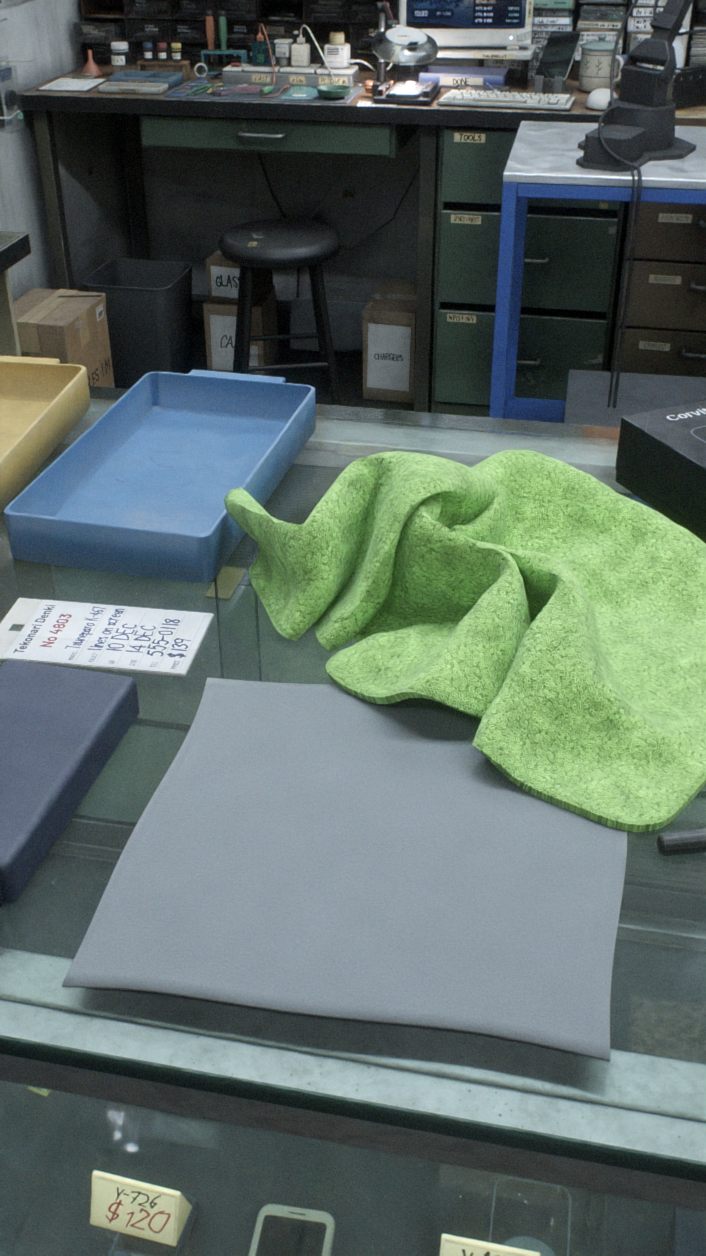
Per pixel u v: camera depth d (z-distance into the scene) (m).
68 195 3.244
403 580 0.646
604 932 0.476
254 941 0.474
